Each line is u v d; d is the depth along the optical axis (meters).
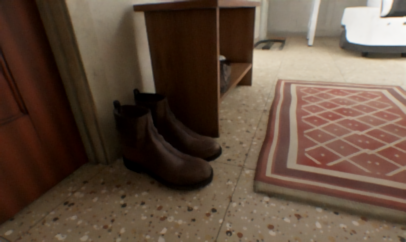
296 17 3.172
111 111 0.657
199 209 0.516
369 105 0.976
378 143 0.712
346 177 0.576
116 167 0.673
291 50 2.304
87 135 0.643
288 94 1.132
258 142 0.761
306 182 0.564
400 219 0.466
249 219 0.485
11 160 0.496
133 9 0.678
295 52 2.195
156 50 0.741
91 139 0.656
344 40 1.991
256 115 0.952
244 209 0.510
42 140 0.554
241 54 1.254
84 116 0.623
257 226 0.469
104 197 0.564
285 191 0.540
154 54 0.751
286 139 0.751
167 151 0.595
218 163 0.667
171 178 0.574
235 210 0.508
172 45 0.711
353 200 0.506
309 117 0.898
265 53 2.224
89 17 0.548
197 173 0.563
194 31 0.664
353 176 0.579
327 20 3.048
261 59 1.976
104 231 0.475
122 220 0.498
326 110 0.951
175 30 0.685
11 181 0.501
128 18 0.690
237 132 0.829
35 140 0.539
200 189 0.573
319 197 0.518
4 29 0.454
